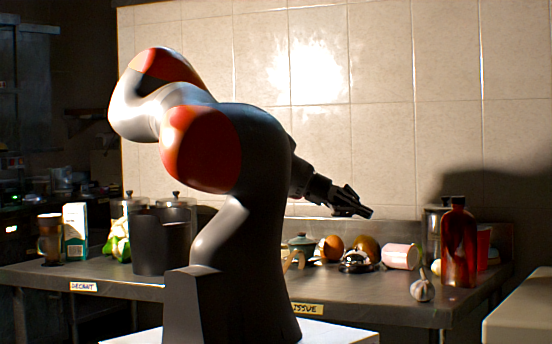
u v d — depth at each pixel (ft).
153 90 5.930
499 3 7.302
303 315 6.148
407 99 7.796
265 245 4.880
